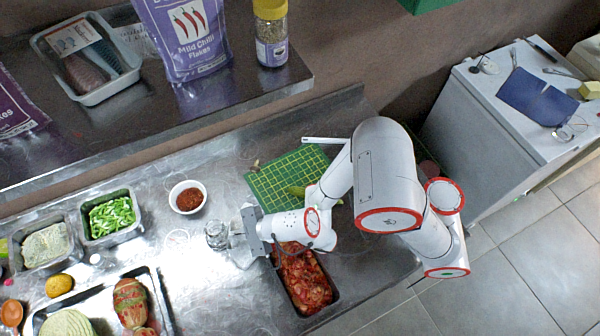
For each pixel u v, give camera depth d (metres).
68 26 0.673
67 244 1.019
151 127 0.606
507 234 2.064
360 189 0.600
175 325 0.969
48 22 0.694
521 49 1.631
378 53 1.322
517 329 1.795
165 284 1.024
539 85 1.510
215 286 1.027
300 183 1.209
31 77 0.656
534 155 1.346
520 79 1.522
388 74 1.477
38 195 1.067
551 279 1.934
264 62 0.674
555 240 2.054
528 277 1.936
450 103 1.663
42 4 0.662
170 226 1.115
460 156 1.744
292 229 0.868
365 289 1.039
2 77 0.503
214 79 0.668
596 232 2.089
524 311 1.842
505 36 1.707
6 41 0.679
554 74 1.555
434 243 0.755
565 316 1.834
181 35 0.576
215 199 1.169
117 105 0.628
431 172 1.619
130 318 0.920
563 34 2.046
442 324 1.798
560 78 1.543
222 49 0.654
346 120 1.359
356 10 1.085
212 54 0.636
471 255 1.991
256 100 0.657
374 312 1.817
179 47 0.590
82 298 0.988
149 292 1.009
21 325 0.949
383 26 1.208
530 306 1.856
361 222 0.605
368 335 1.760
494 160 1.548
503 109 1.435
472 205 1.804
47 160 0.565
